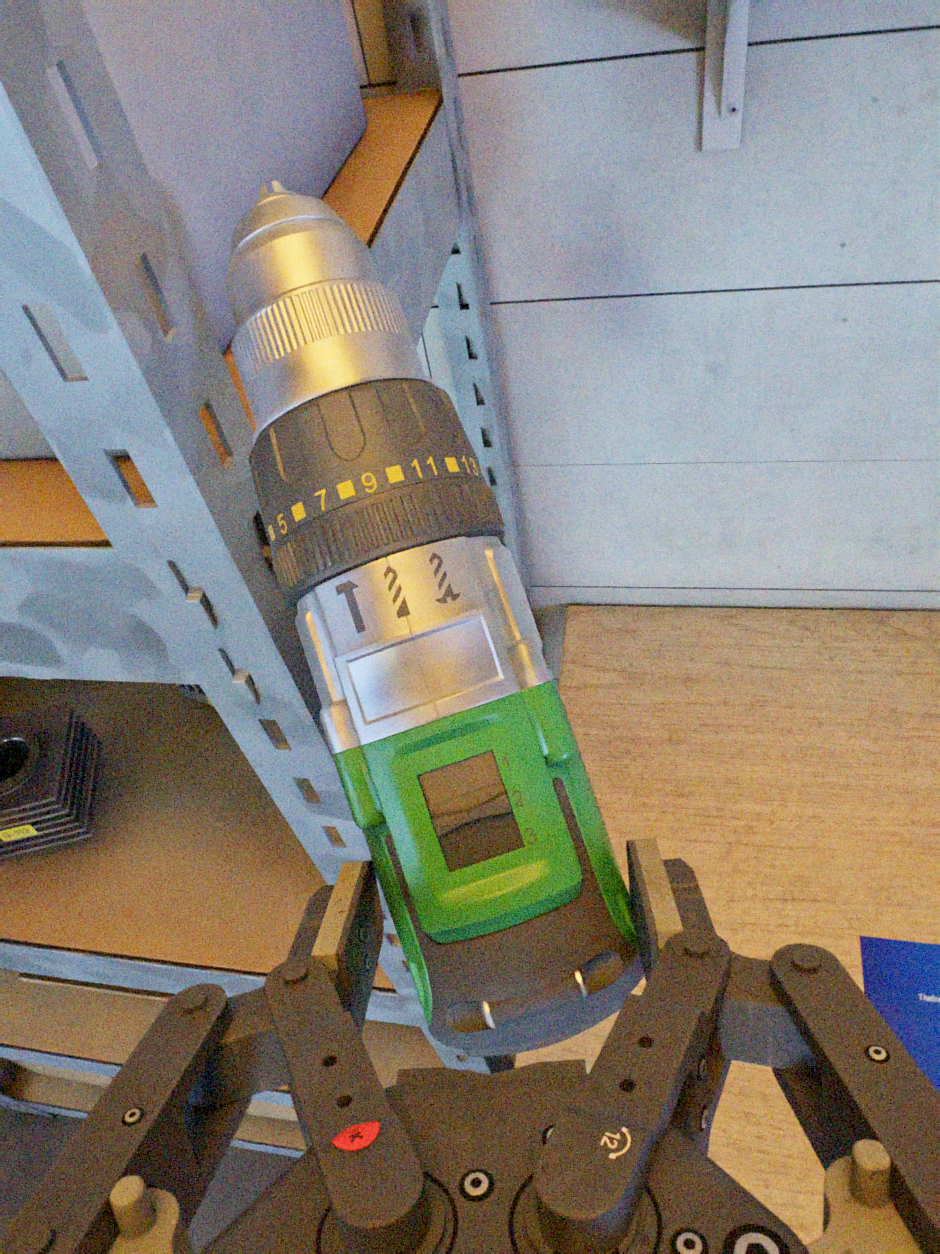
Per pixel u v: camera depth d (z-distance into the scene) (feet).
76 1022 3.187
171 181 0.903
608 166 1.691
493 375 1.995
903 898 1.937
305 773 1.084
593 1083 0.408
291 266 0.654
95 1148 0.422
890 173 1.615
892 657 2.374
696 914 0.573
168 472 0.716
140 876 2.071
